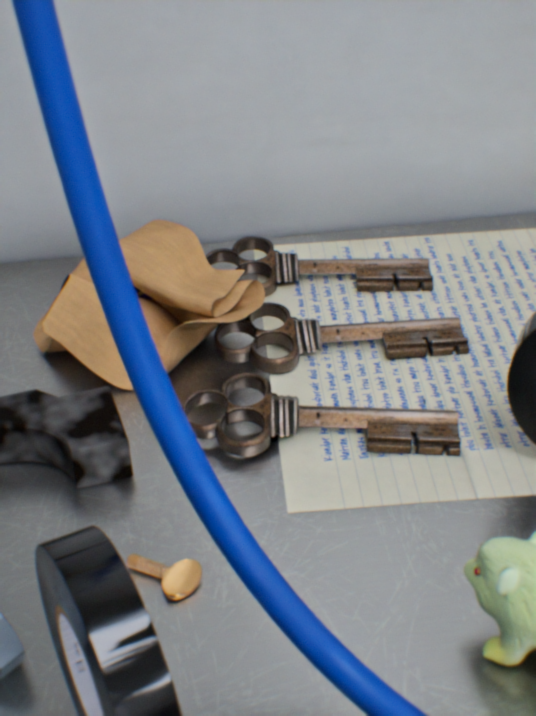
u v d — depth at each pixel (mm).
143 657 340
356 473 523
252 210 702
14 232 689
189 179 685
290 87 661
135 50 637
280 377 586
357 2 638
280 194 698
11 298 659
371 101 672
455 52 662
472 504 504
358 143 686
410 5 643
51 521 504
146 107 656
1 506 514
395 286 655
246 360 591
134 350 396
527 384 501
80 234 385
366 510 503
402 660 434
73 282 570
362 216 714
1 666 420
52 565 363
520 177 713
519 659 425
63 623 390
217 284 602
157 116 660
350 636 445
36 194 677
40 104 369
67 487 523
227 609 459
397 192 708
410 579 469
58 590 368
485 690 422
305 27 642
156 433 405
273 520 500
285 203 702
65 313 564
